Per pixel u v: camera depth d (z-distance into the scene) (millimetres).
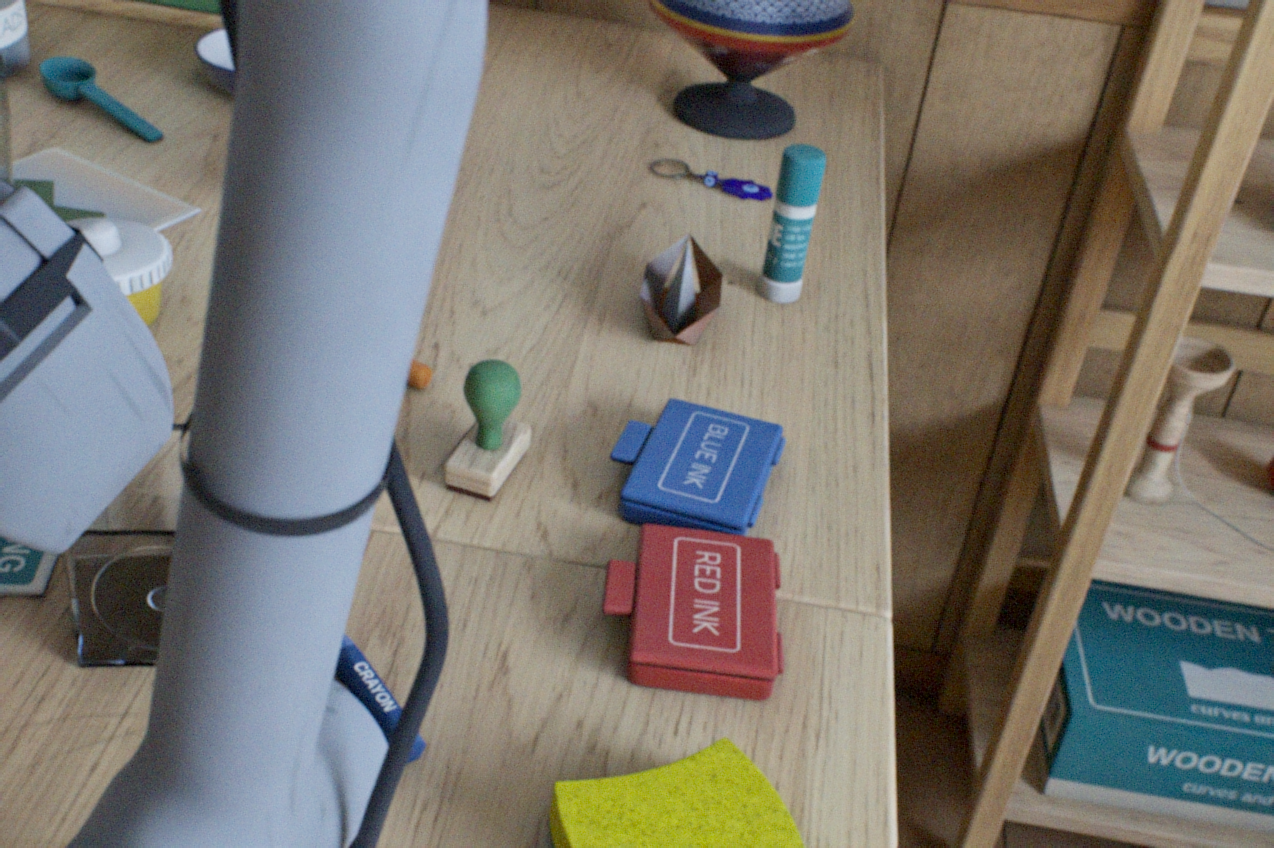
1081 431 1496
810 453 859
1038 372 1544
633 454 807
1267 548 1367
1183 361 1367
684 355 932
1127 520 1381
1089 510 1296
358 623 706
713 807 600
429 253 311
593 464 829
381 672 681
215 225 1005
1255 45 1064
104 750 629
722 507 775
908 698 1798
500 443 799
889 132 1424
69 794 609
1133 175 1312
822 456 858
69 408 495
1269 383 1517
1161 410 1373
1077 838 1648
